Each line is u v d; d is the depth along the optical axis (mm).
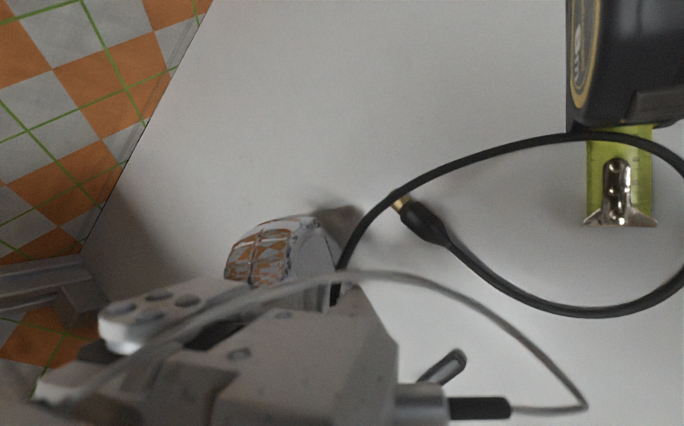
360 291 140
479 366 193
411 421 76
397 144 203
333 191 221
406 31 197
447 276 196
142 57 242
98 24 209
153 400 62
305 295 139
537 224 177
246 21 238
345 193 218
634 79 109
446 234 187
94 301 304
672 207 156
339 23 212
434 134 194
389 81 202
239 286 101
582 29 130
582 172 168
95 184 288
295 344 73
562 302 175
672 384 160
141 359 57
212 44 251
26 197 254
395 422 76
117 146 277
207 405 60
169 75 266
